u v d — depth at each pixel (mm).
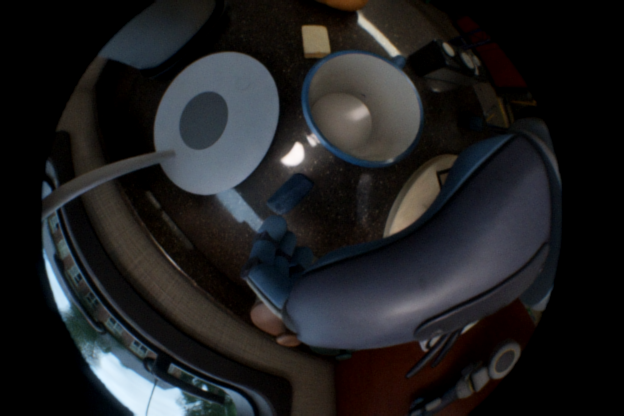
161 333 111
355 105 150
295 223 217
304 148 179
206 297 210
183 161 169
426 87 130
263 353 227
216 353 156
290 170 189
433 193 174
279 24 104
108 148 118
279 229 97
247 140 160
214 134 156
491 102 566
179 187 199
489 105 598
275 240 95
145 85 121
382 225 214
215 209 212
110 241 110
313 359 310
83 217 68
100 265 78
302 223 216
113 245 113
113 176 75
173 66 106
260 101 142
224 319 219
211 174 176
